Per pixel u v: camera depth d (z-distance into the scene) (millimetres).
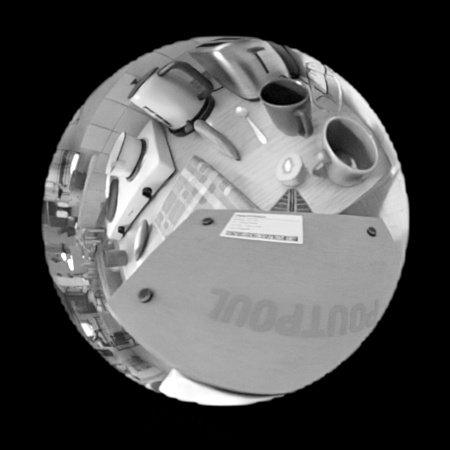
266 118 269
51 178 233
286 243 54
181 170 383
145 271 54
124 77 203
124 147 312
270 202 260
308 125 158
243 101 300
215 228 73
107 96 233
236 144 303
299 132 210
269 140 265
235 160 301
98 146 399
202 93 284
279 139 254
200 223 79
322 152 139
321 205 214
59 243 608
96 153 410
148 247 444
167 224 374
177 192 363
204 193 318
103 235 780
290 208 127
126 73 189
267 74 197
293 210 127
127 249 536
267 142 267
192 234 72
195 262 55
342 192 194
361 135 114
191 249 62
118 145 378
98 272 850
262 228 65
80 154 461
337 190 199
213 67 202
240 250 56
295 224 62
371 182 161
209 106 331
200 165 329
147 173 354
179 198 357
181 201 352
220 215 83
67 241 761
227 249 58
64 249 694
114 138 424
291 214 70
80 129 260
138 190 385
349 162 180
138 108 373
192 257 58
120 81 209
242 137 296
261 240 59
